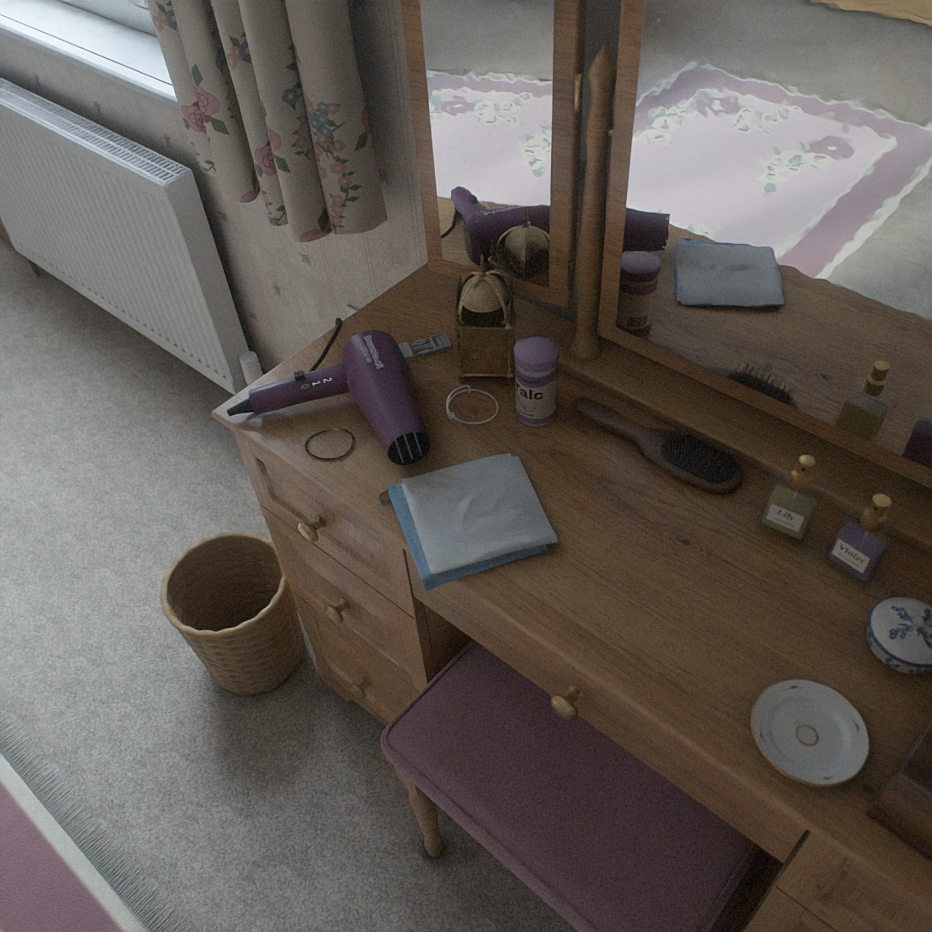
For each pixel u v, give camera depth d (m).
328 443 1.087
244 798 1.542
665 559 0.939
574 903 0.987
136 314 2.210
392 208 1.391
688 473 0.999
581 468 1.036
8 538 1.986
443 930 1.379
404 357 1.108
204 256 1.817
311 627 1.508
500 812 1.056
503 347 1.104
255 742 1.614
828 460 1.000
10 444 2.200
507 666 1.181
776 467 0.999
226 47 1.153
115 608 1.838
